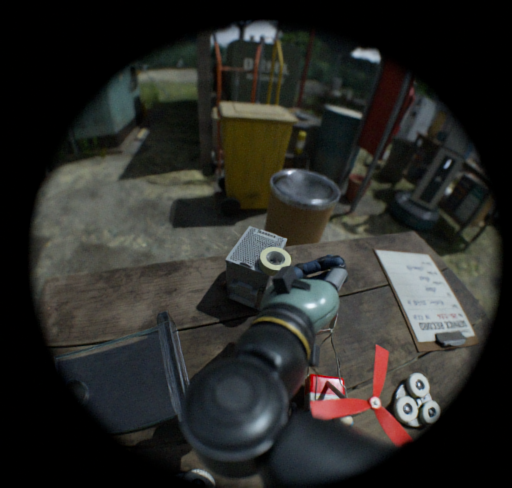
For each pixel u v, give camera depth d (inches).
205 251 64.81
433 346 16.96
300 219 45.82
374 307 19.47
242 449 3.53
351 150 84.76
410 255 25.29
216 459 3.45
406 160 104.09
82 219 68.11
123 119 109.18
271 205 49.14
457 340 17.00
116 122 100.08
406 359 16.13
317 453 3.23
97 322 15.12
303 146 95.00
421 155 97.02
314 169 100.76
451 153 66.58
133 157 105.68
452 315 19.49
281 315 6.84
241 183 70.70
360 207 95.19
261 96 96.11
